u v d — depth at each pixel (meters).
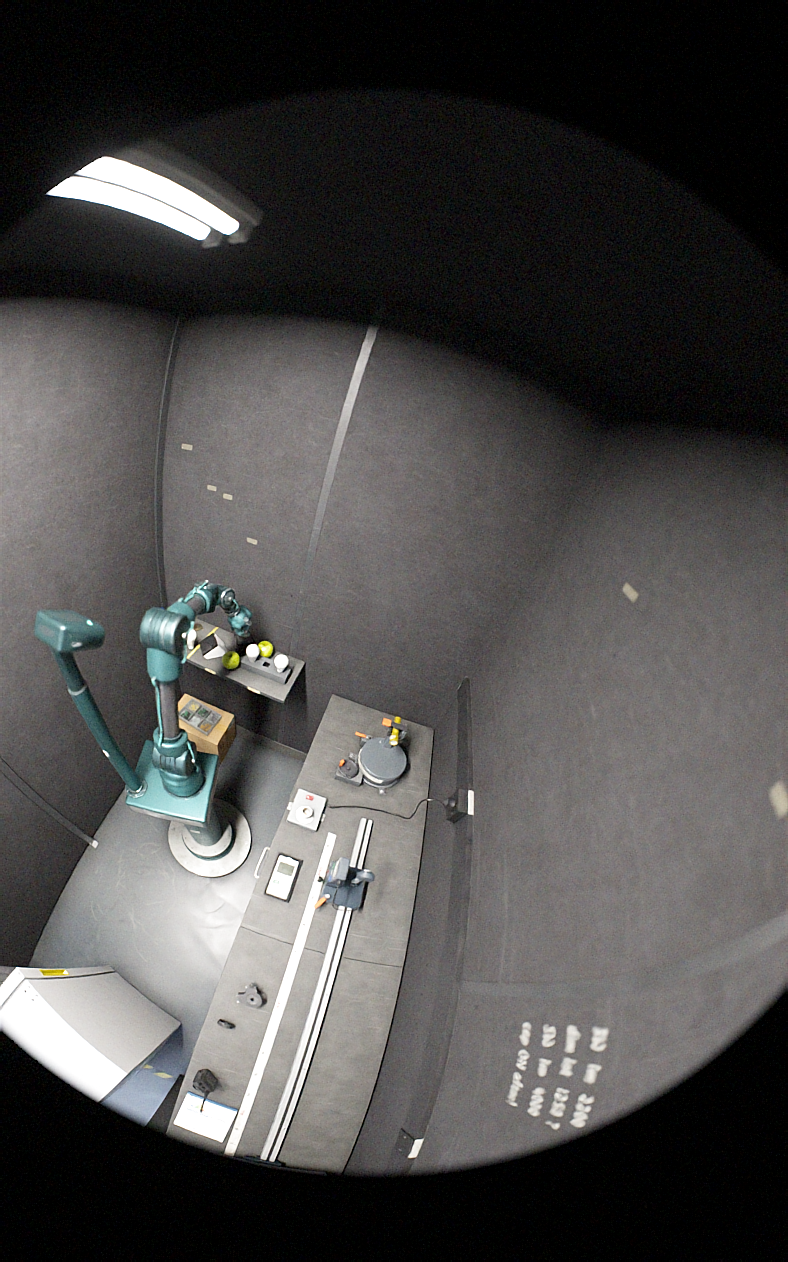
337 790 1.156
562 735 0.615
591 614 0.656
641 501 0.535
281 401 0.873
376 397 0.830
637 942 0.193
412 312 0.650
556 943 0.318
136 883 1.042
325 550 1.159
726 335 0.119
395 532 1.072
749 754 0.188
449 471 0.922
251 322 0.709
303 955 0.636
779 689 0.169
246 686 1.279
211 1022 0.354
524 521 0.957
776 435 0.152
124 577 1.099
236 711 1.858
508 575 1.073
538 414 0.757
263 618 1.396
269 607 1.355
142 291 0.446
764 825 0.124
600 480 0.729
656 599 0.450
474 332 0.655
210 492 1.098
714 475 0.313
